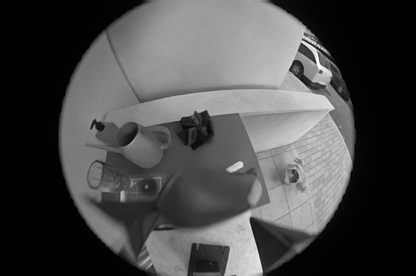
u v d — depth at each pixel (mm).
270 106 524
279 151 1287
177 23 474
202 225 57
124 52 532
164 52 650
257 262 186
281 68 891
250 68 897
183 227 54
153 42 554
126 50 526
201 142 383
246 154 379
